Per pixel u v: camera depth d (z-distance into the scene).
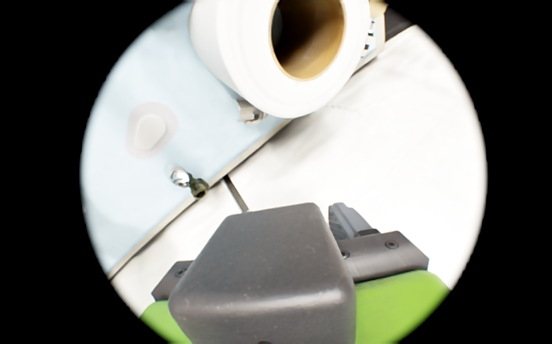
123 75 0.149
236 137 0.278
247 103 0.229
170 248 0.303
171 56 0.167
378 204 0.222
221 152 0.279
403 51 0.348
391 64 0.339
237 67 0.119
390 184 0.228
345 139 0.288
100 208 0.213
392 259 0.052
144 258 0.314
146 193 0.246
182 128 0.222
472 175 0.192
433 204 0.197
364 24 0.150
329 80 0.173
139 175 0.224
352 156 0.268
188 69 0.184
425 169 0.220
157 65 0.164
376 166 0.247
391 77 0.320
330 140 0.297
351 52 0.165
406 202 0.210
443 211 0.189
